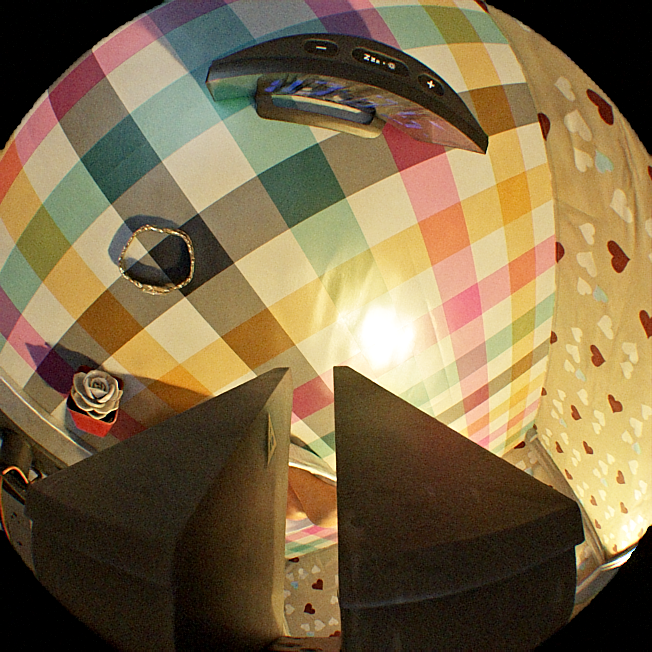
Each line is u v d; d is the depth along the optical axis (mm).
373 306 336
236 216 242
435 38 168
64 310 233
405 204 274
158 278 252
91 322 252
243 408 63
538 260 364
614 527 343
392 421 53
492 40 164
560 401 536
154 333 282
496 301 386
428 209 283
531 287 392
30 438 281
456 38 167
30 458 273
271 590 53
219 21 128
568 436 541
